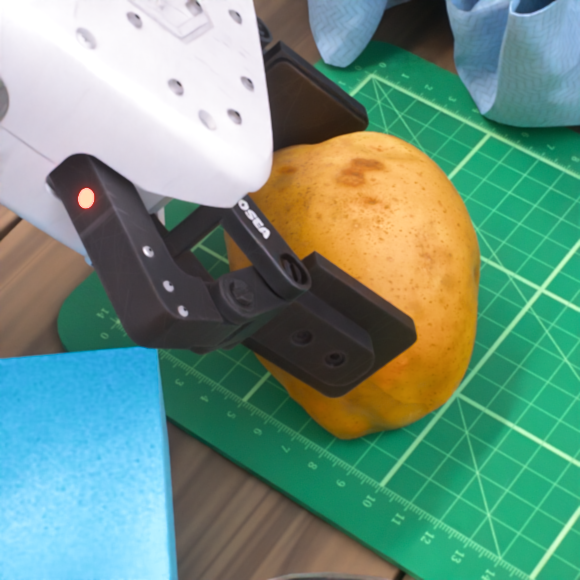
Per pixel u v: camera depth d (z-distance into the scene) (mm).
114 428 392
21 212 345
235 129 348
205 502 431
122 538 371
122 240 328
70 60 320
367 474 433
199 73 350
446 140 518
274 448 438
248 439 440
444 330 407
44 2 319
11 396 398
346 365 381
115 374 403
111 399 397
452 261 409
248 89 365
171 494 426
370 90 534
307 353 376
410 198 408
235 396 450
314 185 410
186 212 497
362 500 427
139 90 328
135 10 344
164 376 455
